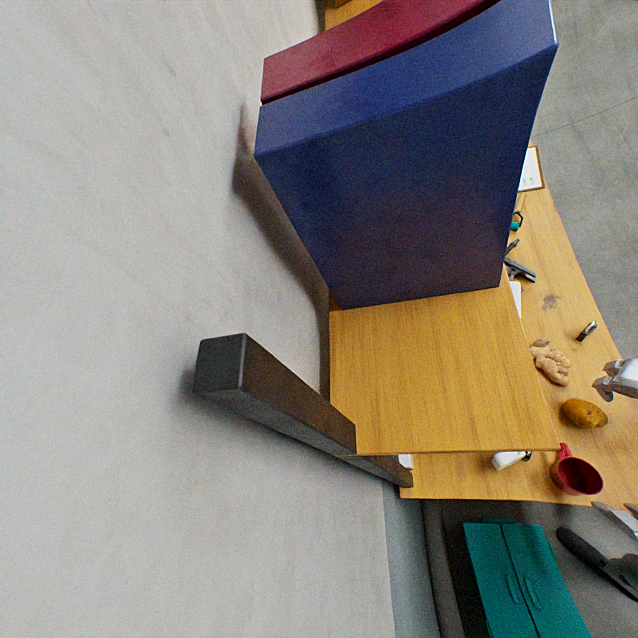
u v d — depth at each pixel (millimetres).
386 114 303
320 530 493
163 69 312
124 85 265
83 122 226
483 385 479
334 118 322
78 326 199
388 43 341
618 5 2878
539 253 1322
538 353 1150
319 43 384
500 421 455
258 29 561
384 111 303
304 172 354
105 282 220
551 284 1260
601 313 2000
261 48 560
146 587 220
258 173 472
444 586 1722
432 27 328
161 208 279
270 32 616
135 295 240
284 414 293
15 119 193
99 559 196
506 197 379
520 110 300
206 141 359
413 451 473
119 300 227
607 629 1571
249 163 449
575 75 2758
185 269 294
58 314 190
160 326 258
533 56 272
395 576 941
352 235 433
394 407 505
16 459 167
